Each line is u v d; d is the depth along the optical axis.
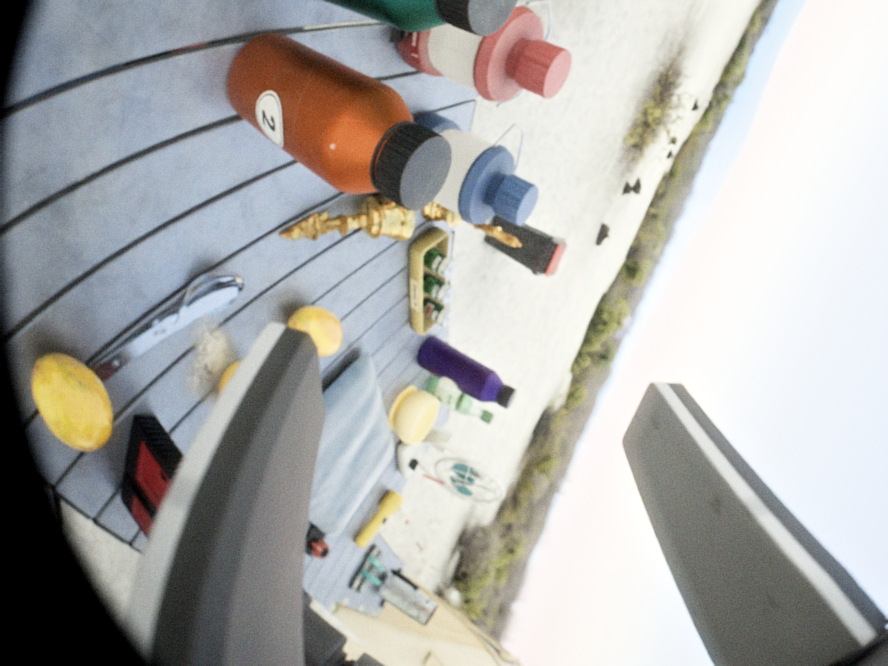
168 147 0.115
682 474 0.062
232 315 0.210
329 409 0.363
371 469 0.496
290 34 0.195
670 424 0.069
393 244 0.477
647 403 0.076
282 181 0.245
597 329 12.028
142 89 0.080
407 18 0.172
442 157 0.210
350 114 0.166
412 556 2.555
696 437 0.063
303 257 0.300
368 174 0.180
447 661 1.415
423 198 0.206
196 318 0.157
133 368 0.089
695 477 0.059
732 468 0.058
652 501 0.067
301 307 0.311
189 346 0.154
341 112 0.163
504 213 0.444
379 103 0.181
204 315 0.169
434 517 3.047
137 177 0.092
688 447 0.063
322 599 0.343
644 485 0.070
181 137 0.126
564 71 0.386
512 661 2.005
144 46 0.071
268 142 0.214
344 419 0.398
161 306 0.124
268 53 0.158
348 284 0.394
